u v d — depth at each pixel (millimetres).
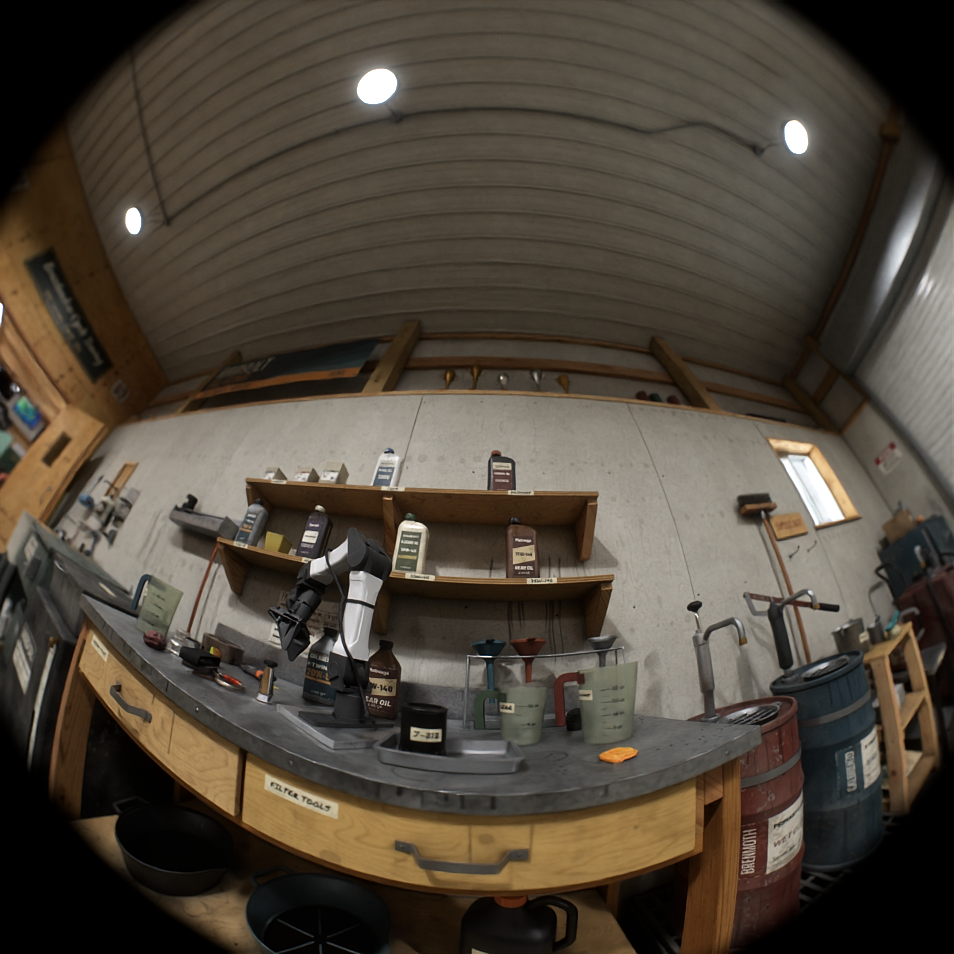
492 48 591
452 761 256
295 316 2318
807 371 2074
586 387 2019
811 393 2067
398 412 1550
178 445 1435
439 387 2016
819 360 1841
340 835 128
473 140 1221
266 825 106
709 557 966
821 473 1374
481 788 203
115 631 202
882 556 682
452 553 1034
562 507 1005
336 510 1091
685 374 1975
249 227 1488
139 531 928
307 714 324
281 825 114
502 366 2171
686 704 600
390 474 1066
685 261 1773
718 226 1421
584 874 97
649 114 850
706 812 139
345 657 440
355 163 1282
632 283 2057
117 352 1591
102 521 856
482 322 2496
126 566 763
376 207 1617
